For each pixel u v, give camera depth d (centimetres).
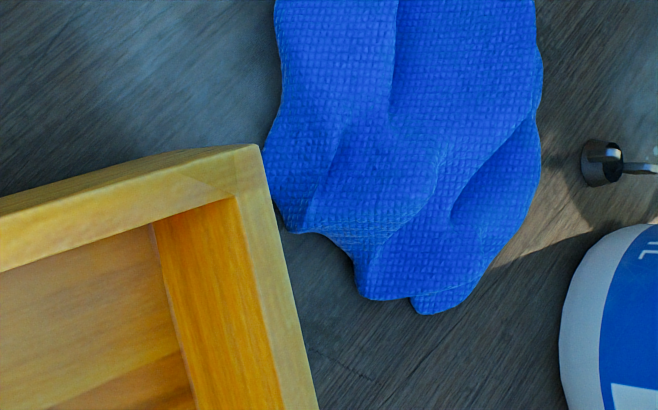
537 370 35.2
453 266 27.6
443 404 31.5
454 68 26.8
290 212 26.0
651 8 41.4
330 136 25.3
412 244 28.1
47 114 22.1
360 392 28.9
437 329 31.4
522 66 26.1
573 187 36.9
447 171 27.0
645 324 32.3
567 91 36.7
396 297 27.9
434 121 26.2
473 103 26.2
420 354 30.8
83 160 22.7
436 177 25.1
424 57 27.2
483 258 27.8
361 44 25.2
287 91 25.9
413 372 30.6
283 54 25.7
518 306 34.4
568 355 34.9
